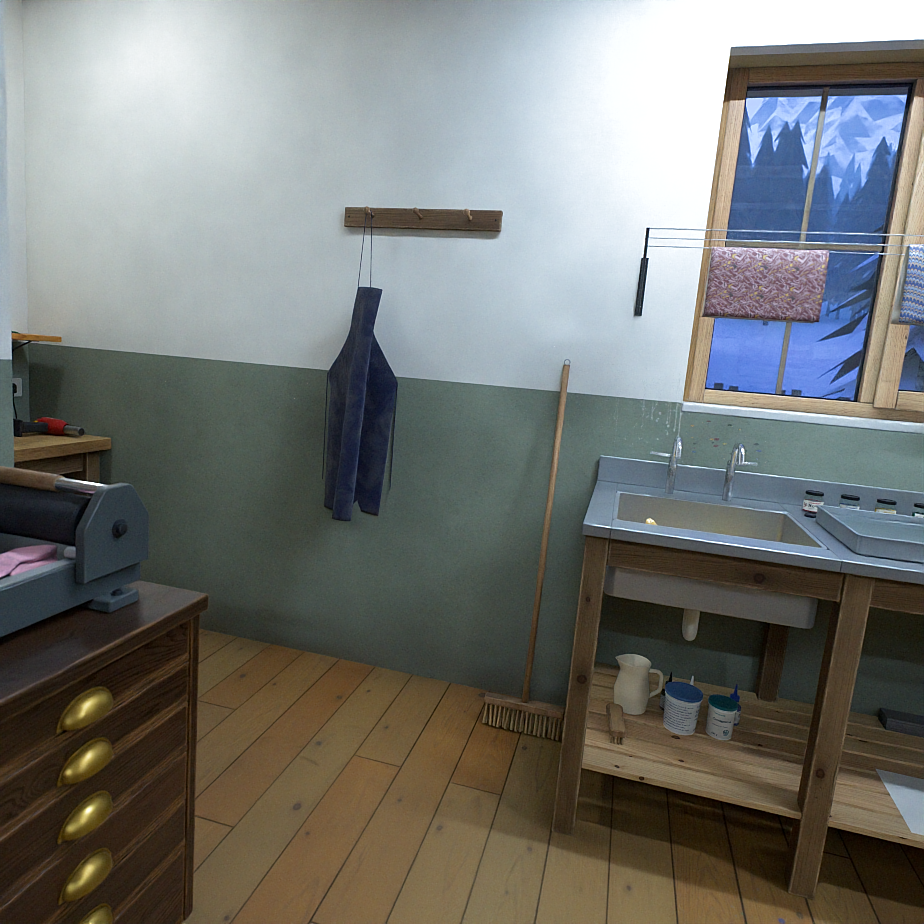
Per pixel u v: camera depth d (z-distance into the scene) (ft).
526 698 7.391
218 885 4.983
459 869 5.335
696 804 6.399
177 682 3.947
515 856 5.527
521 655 8.101
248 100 8.145
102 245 8.988
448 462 8.039
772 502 7.055
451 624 8.302
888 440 6.730
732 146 7.194
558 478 7.698
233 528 8.996
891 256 6.923
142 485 9.315
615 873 5.431
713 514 6.702
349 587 8.627
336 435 8.242
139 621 3.601
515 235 7.478
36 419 9.678
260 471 8.768
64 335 9.350
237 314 8.563
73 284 9.198
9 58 8.765
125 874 3.696
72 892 3.258
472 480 7.986
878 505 6.777
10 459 4.866
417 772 6.534
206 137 8.363
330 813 5.855
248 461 8.798
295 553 8.782
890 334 6.954
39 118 9.002
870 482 6.823
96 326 9.183
